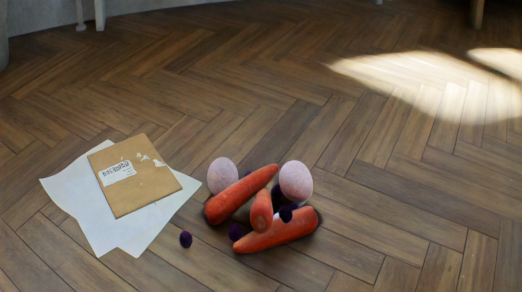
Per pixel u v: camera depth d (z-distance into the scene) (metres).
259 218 0.723
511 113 1.152
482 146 1.021
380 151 0.998
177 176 0.915
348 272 0.733
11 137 1.014
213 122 1.076
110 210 0.829
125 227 0.796
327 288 0.707
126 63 1.326
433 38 1.544
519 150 1.011
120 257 0.743
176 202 0.855
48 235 0.769
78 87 1.211
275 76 1.263
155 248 0.764
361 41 1.479
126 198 0.850
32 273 0.695
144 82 1.230
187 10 1.680
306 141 1.023
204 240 0.784
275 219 0.775
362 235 0.798
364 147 1.009
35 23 1.566
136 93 1.182
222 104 1.141
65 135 1.024
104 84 1.223
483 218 0.825
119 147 0.980
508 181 0.915
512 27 1.744
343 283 0.715
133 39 1.468
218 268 0.736
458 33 1.608
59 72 1.289
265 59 1.347
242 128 1.059
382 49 1.436
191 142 1.012
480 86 1.270
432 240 0.784
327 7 1.731
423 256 0.755
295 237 0.772
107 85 1.219
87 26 1.581
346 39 1.486
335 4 1.764
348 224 0.820
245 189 0.812
